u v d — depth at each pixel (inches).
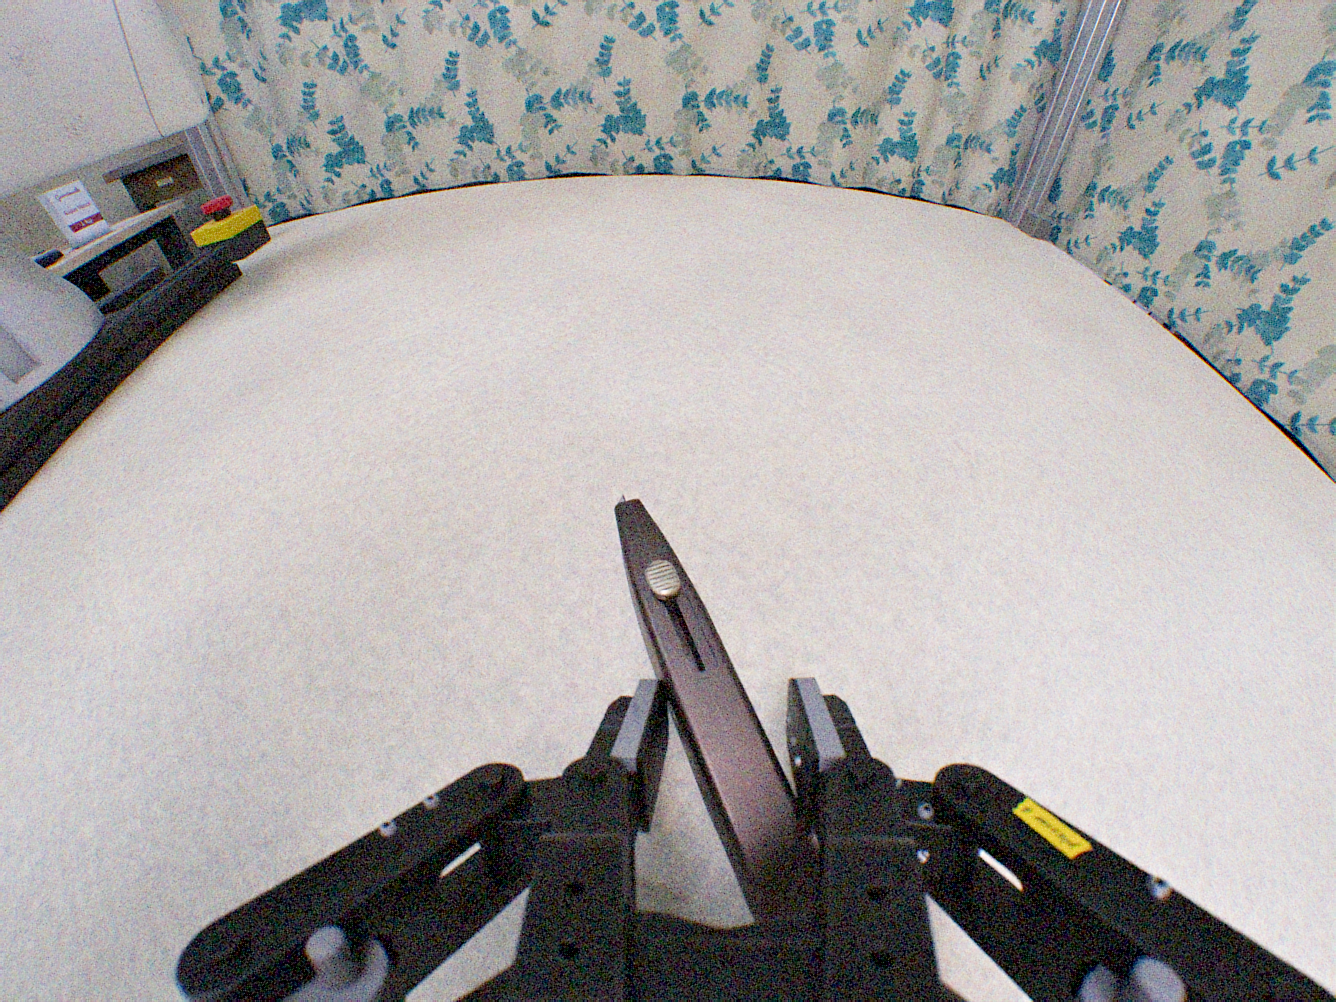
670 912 3.55
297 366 9.63
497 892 2.37
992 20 14.60
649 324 10.65
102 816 3.06
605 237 14.70
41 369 6.60
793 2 15.40
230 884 3.03
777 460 7.80
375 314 11.23
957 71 17.33
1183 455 8.61
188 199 47.04
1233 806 3.43
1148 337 13.72
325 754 4.28
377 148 18.65
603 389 8.94
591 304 11.29
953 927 3.23
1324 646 4.76
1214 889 2.84
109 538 5.88
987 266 15.96
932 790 2.44
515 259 13.43
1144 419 9.54
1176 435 9.19
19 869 2.35
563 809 2.50
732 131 20.22
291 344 10.38
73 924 2.22
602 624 5.78
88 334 7.98
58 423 7.47
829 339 10.57
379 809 3.98
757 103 19.02
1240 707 4.34
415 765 4.38
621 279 12.33
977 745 4.62
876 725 4.90
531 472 7.46
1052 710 4.81
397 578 6.02
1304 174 8.07
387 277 12.96
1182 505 7.39
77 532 5.86
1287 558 6.29
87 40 4.08
